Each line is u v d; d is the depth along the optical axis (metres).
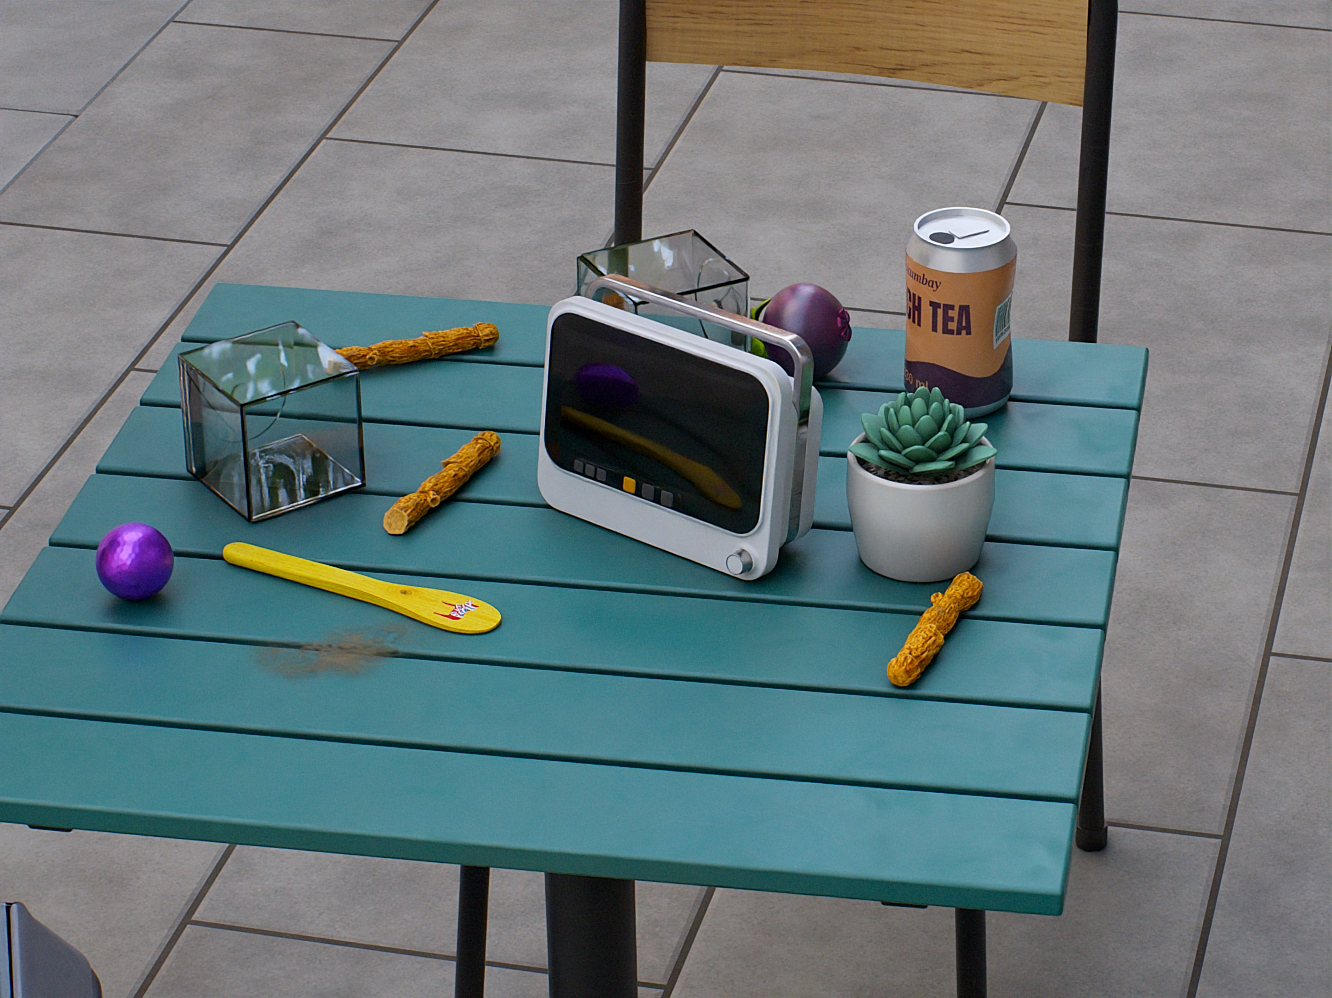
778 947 3.024
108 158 4.358
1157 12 4.815
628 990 2.271
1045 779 1.948
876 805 1.924
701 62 2.909
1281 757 3.285
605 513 2.165
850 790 1.936
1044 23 2.831
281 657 2.038
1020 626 2.083
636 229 2.948
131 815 1.906
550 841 1.889
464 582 2.113
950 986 2.982
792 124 4.479
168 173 4.324
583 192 4.298
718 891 3.091
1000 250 2.256
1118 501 2.210
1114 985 2.988
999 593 2.114
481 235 4.192
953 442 2.106
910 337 2.284
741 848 1.887
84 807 1.908
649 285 2.153
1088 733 1.991
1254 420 3.839
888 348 2.379
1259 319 4.043
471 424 2.281
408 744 1.970
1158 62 4.669
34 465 3.705
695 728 1.985
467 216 4.235
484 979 2.805
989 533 2.174
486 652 2.048
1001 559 2.148
